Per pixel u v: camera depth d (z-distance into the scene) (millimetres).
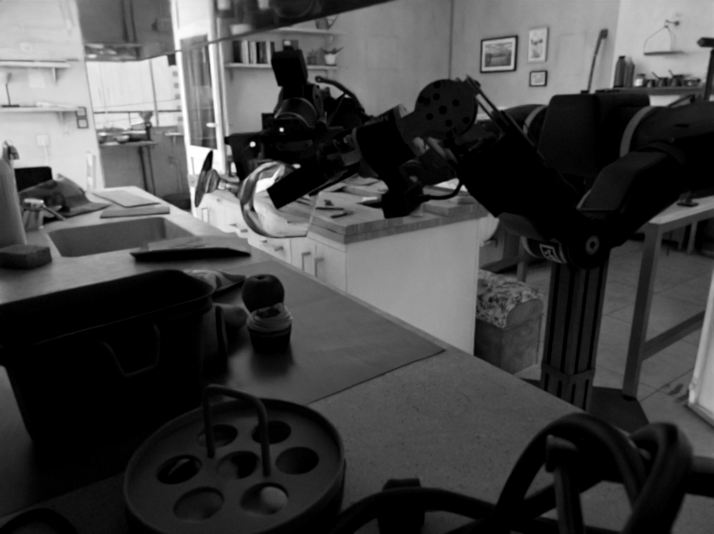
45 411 489
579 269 590
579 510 293
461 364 702
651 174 609
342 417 589
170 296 644
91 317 592
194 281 614
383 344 760
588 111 735
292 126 713
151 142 5835
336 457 424
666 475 242
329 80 785
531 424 572
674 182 618
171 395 580
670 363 2544
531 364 2429
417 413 594
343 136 704
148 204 1795
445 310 2159
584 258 578
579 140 755
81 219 1594
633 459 270
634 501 253
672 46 4417
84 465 515
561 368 890
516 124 544
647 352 2205
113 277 1066
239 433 456
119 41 497
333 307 894
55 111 4196
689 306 3224
